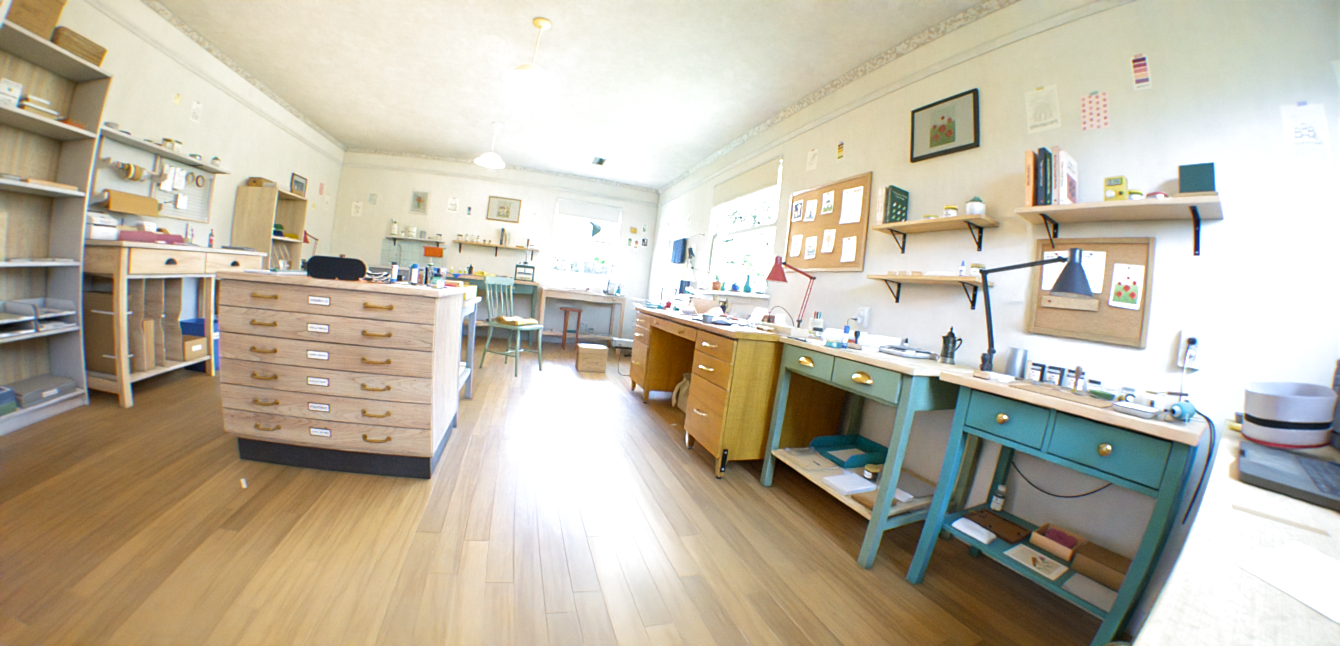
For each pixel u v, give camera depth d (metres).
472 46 2.352
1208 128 0.610
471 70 2.696
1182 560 0.101
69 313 0.908
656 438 2.448
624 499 1.644
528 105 3.353
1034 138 1.238
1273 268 0.472
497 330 5.607
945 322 1.664
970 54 1.465
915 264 1.845
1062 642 0.763
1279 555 0.071
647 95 3.026
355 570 0.900
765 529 1.510
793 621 0.995
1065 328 1.137
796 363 1.761
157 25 1.176
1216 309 0.648
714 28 2.052
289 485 1.182
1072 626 0.816
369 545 1.023
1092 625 0.793
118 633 0.341
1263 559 0.075
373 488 1.340
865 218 2.165
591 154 4.667
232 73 2.092
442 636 0.776
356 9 1.780
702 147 4.065
